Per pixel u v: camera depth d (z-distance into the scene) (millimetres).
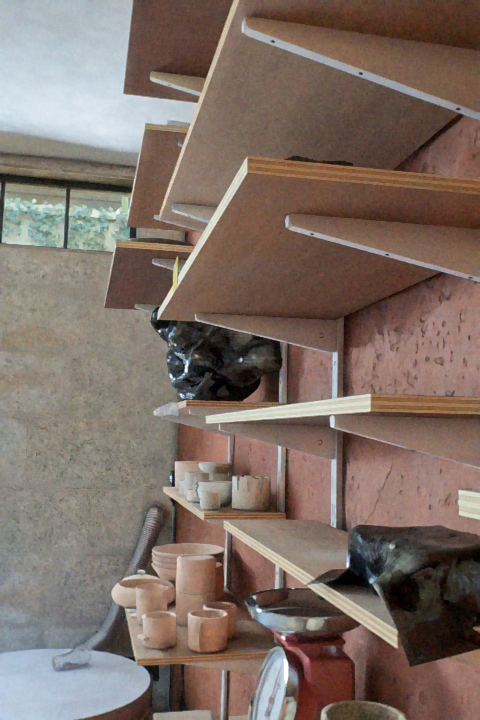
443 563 633
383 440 698
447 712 907
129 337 3604
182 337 1789
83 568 3442
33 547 3404
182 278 1005
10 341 3479
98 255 3615
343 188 630
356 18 715
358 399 617
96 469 3504
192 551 2241
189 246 1609
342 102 894
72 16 2378
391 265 909
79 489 3478
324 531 1230
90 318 3572
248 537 1157
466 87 760
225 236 788
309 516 1490
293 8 701
